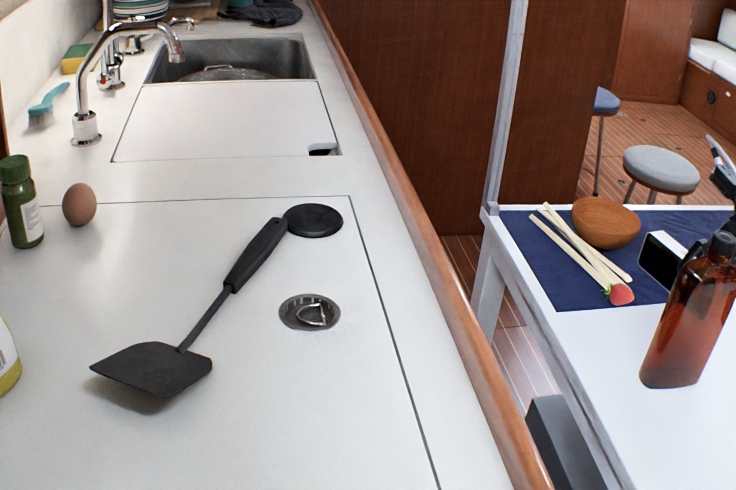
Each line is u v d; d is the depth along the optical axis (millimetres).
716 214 1152
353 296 644
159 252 684
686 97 4259
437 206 2429
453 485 453
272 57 1510
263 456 466
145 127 971
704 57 3983
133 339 563
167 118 1005
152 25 845
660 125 3883
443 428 502
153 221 737
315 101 1098
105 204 763
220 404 507
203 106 1055
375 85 2139
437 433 497
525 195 2468
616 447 653
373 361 565
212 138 945
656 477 612
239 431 485
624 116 3930
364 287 657
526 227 1048
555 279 925
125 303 606
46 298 599
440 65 2136
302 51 1403
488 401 506
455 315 589
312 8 1689
